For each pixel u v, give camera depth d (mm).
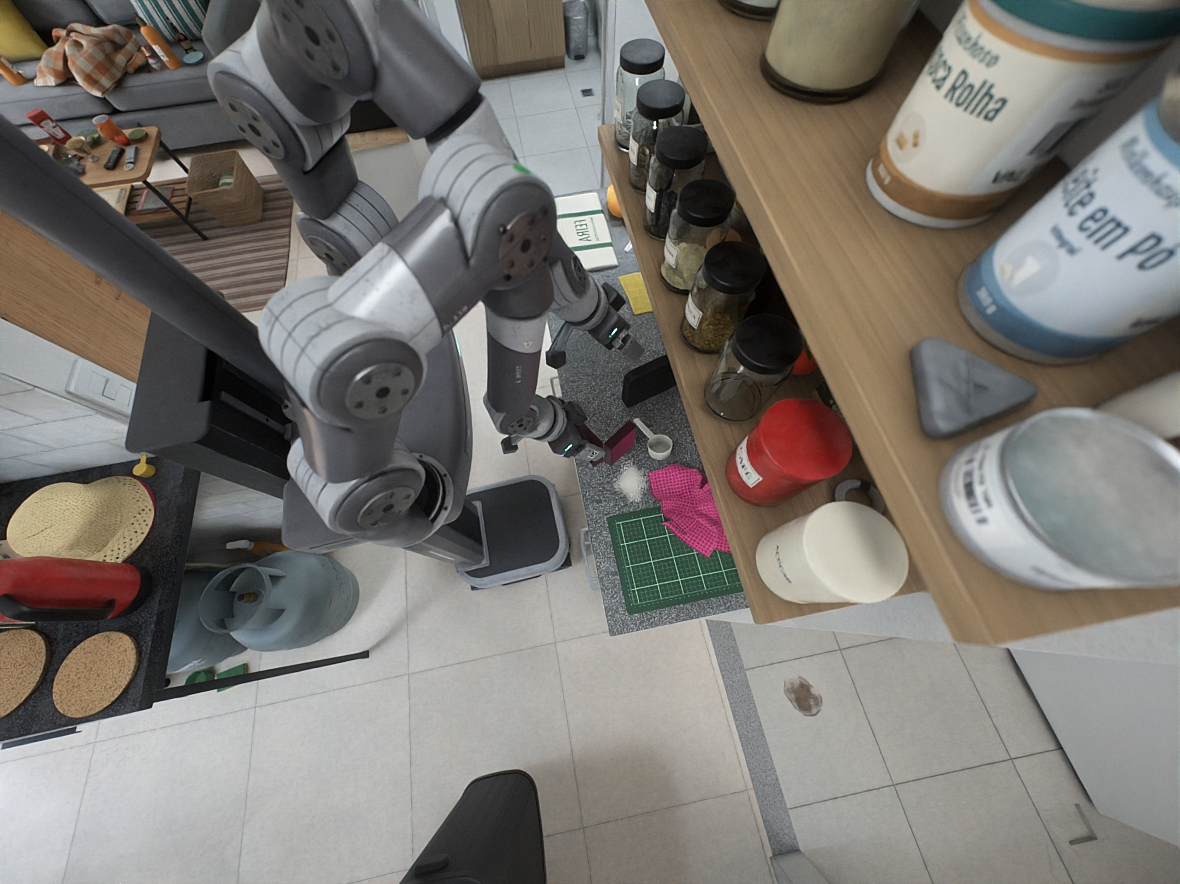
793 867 1327
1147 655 327
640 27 1713
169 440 442
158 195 2293
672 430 1015
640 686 1597
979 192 276
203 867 1438
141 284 360
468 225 288
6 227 777
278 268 2463
